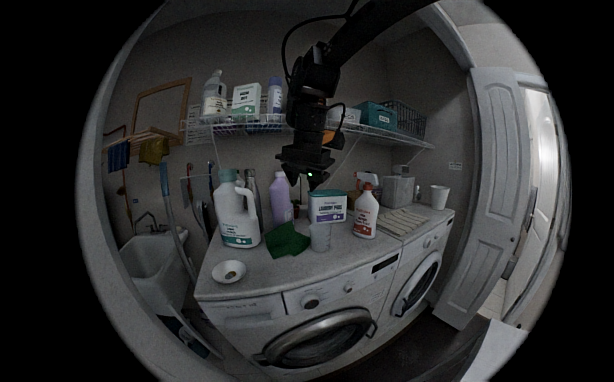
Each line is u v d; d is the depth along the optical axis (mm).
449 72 691
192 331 369
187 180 742
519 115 249
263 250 470
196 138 724
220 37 551
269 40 740
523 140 275
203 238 852
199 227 830
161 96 489
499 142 455
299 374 503
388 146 1444
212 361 399
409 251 553
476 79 446
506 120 361
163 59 356
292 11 673
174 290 412
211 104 410
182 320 345
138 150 477
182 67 500
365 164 1349
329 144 384
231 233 450
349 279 414
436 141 1009
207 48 542
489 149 532
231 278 314
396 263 522
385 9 69
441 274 990
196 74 587
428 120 1033
